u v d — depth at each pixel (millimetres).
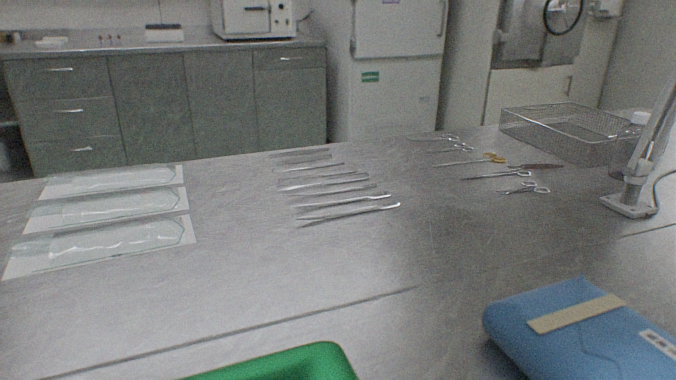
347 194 846
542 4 2772
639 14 3048
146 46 2666
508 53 2825
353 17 2860
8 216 759
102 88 2652
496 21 2789
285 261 644
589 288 505
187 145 2963
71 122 2664
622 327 447
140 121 2800
